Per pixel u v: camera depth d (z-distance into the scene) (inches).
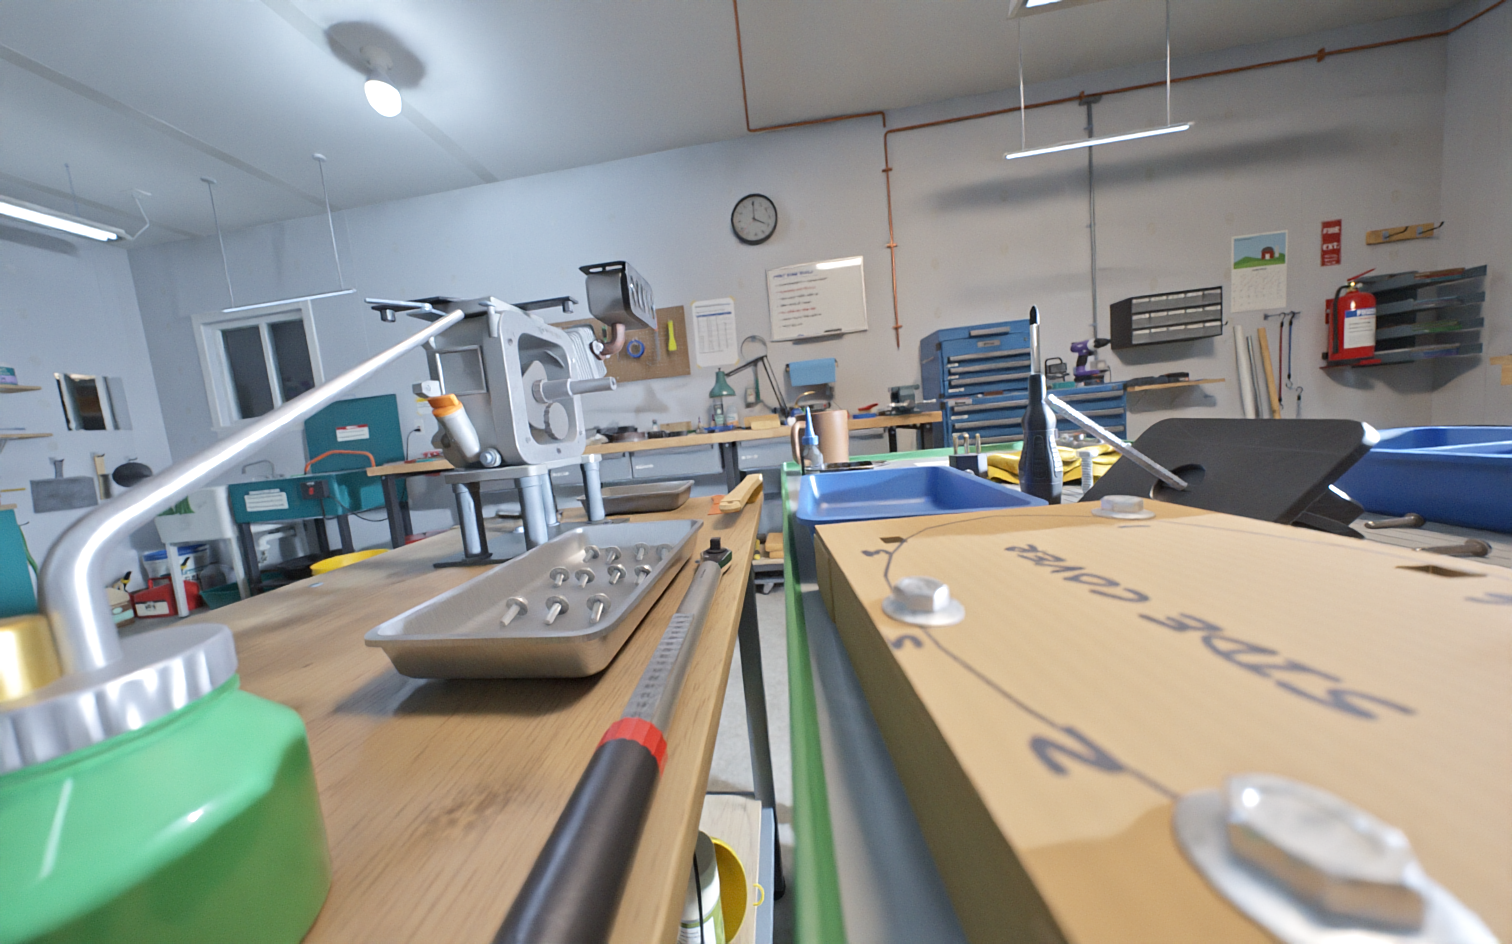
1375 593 4.00
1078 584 4.80
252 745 4.56
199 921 3.93
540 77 82.67
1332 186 93.00
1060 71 94.60
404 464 90.96
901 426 95.13
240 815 4.25
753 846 28.52
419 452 124.12
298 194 110.58
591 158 108.06
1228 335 98.02
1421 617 3.57
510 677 9.16
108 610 4.29
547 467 21.32
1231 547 5.40
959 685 3.29
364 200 116.00
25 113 79.27
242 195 108.82
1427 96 89.60
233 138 90.08
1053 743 2.65
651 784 5.66
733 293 109.62
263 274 124.15
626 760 5.65
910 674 3.49
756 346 110.28
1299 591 4.18
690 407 113.75
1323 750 2.43
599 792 5.13
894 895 3.08
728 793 33.36
